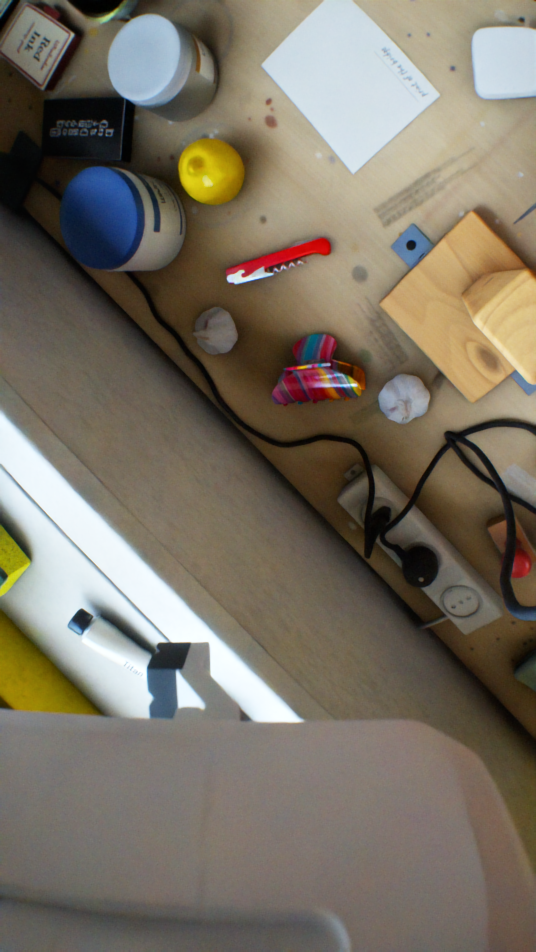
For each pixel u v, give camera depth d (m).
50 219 0.578
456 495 0.526
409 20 0.368
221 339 0.517
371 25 0.380
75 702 0.428
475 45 0.350
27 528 0.370
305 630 0.470
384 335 0.490
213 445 0.565
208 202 0.453
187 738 0.079
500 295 0.182
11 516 0.372
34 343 0.467
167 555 0.352
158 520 0.431
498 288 0.193
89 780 0.069
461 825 0.059
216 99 0.455
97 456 0.430
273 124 0.447
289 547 0.539
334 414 0.542
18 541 0.381
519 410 0.468
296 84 0.424
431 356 0.464
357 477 0.549
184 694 0.113
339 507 0.585
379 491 0.518
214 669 0.352
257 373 0.557
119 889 0.051
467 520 0.532
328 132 0.432
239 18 0.415
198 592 0.350
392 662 0.533
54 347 0.484
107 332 0.565
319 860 0.056
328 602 0.524
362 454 0.509
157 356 0.607
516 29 0.330
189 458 0.519
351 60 0.399
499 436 0.485
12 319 0.466
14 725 0.081
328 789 0.068
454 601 0.535
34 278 0.534
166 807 0.064
